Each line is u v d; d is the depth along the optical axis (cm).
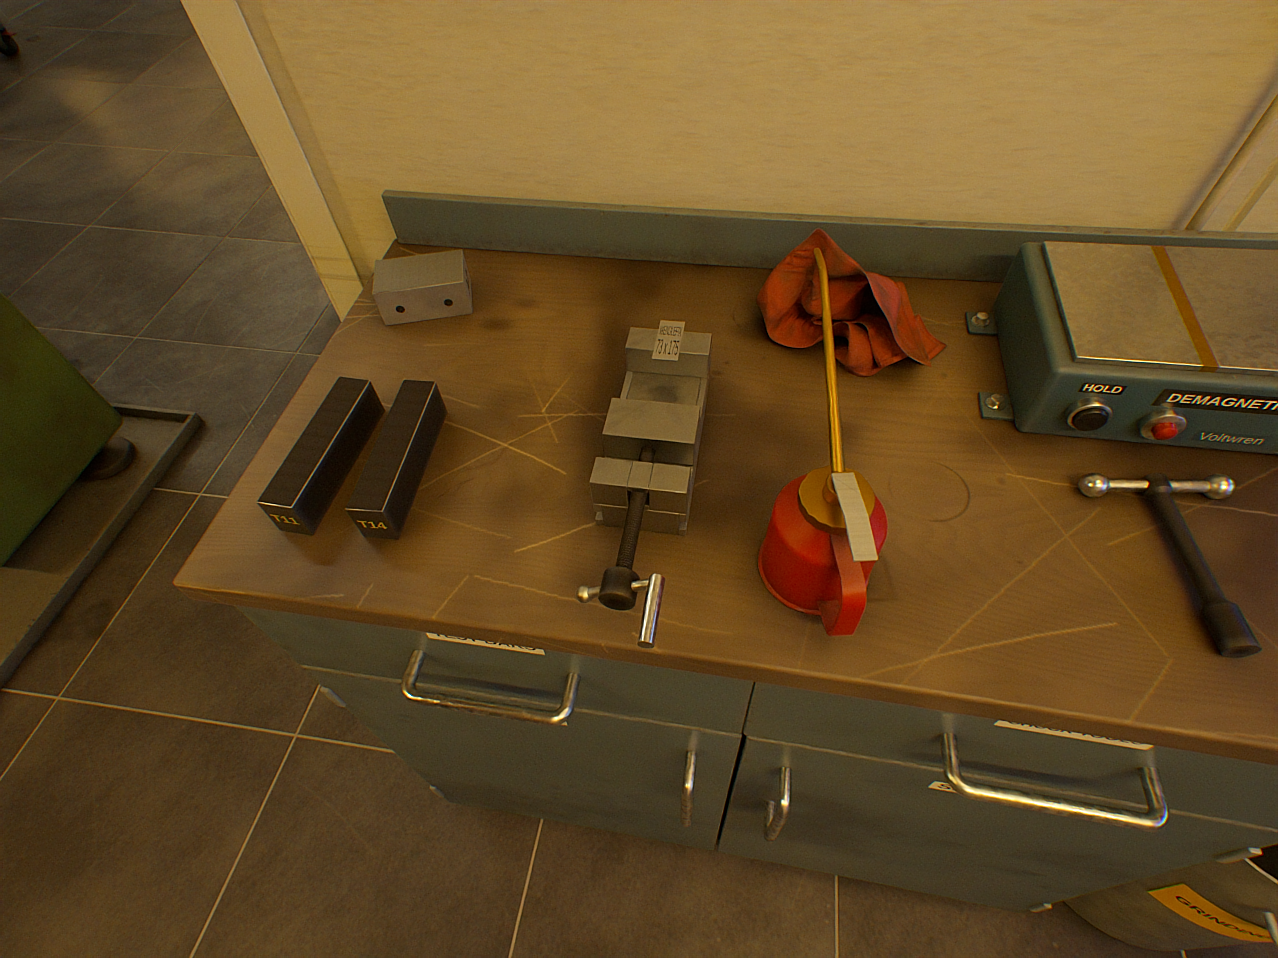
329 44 68.5
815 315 65.2
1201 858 67.5
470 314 72.5
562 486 58.4
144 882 119.0
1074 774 56.6
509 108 70.2
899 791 68.6
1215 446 56.9
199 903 116.7
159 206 247.5
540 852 118.4
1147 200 66.9
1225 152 62.7
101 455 171.9
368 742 130.9
